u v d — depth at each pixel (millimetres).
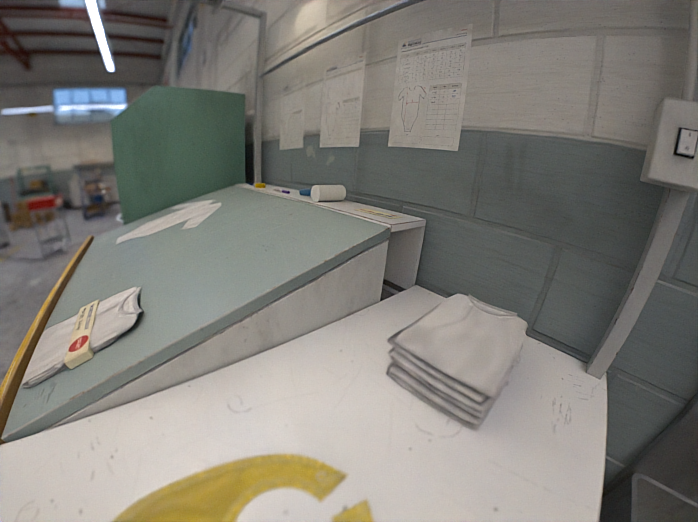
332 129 808
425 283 669
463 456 237
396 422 283
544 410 287
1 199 4130
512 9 338
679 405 250
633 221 298
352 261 467
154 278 442
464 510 181
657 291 281
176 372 298
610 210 323
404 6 458
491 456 234
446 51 465
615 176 306
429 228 622
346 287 481
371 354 402
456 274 590
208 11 1706
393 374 349
